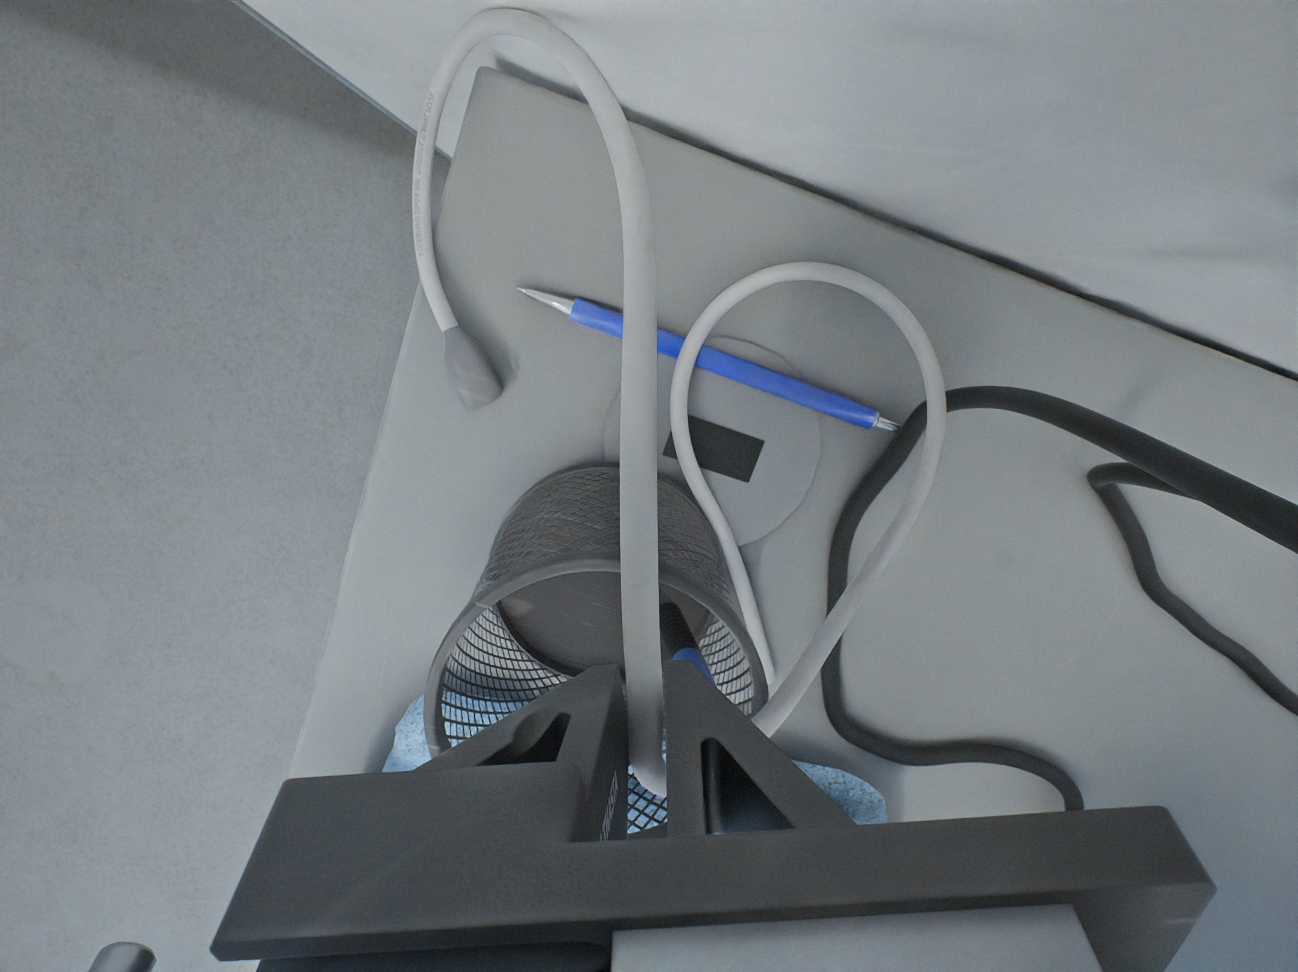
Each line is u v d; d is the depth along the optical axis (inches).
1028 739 11.89
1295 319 8.22
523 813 2.90
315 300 37.23
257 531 39.98
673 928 2.60
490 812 2.91
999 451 10.66
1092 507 10.96
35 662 41.08
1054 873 2.57
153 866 44.71
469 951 2.87
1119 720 11.91
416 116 17.80
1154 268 8.16
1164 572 11.30
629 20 6.33
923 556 10.99
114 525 39.44
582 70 6.27
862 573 8.30
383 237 36.69
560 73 8.93
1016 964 2.44
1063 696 11.73
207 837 44.44
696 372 10.04
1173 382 10.56
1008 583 11.19
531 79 9.77
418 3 8.10
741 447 10.31
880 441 10.52
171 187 35.56
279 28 12.66
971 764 11.95
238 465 39.04
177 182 35.52
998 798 12.14
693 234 9.68
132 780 43.21
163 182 35.49
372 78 14.42
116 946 2.77
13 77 34.07
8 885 44.44
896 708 11.61
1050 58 4.46
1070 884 2.53
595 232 9.60
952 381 10.36
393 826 2.89
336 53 13.08
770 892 2.58
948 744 11.83
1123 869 2.56
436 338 9.81
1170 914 2.63
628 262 5.07
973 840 2.68
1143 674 11.72
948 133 6.31
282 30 12.74
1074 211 7.18
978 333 10.22
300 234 36.42
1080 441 10.69
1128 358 10.43
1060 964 2.43
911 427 10.10
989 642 11.41
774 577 10.93
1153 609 11.44
